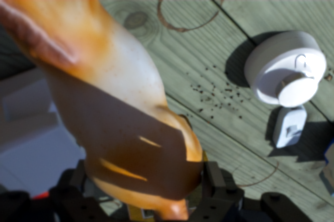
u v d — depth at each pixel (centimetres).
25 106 53.0
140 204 24.1
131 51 22.3
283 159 88.9
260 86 64.0
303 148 88.1
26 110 53.0
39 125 50.4
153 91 22.5
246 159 84.9
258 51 63.0
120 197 23.6
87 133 21.9
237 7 57.2
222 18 57.8
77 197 20.4
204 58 62.1
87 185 23.0
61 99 22.2
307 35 63.9
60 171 55.8
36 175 54.7
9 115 52.8
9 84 53.7
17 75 54.2
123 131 21.6
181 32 57.5
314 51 62.4
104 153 21.9
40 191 57.1
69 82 21.0
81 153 54.8
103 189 23.3
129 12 53.0
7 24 18.4
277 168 90.8
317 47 63.6
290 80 62.8
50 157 53.3
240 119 75.0
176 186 23.6
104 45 21.2
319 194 106.0
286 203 21.2
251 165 87.0
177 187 23.7
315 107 79.5
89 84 21.1
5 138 50.3
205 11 56.2
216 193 21.7
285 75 62.3
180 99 66.9
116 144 21.7
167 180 23.1
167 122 22.3
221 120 73.7
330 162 84.7
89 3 20.9
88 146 22.1
